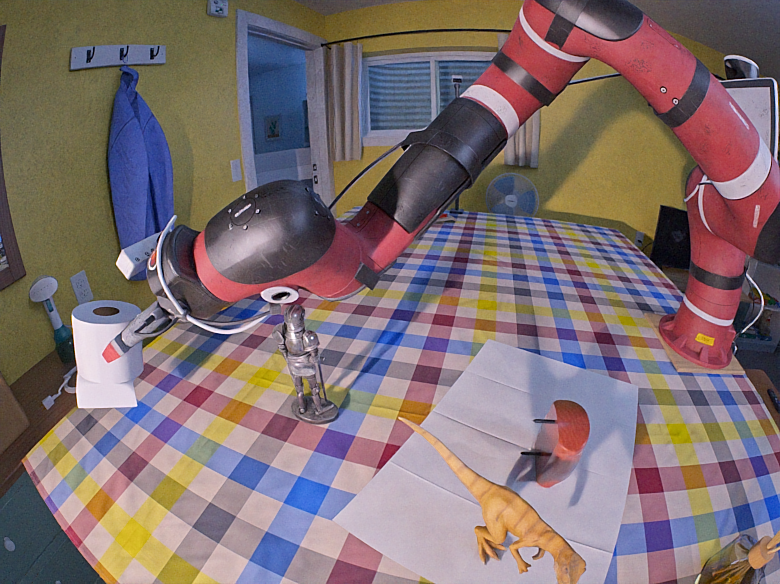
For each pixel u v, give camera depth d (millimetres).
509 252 1004
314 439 410
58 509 223
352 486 346
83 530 215
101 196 861
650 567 187
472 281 823
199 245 278
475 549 265
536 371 510
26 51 337
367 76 2280
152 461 346
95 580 426
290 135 3935
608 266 900
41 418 458
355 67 2049
